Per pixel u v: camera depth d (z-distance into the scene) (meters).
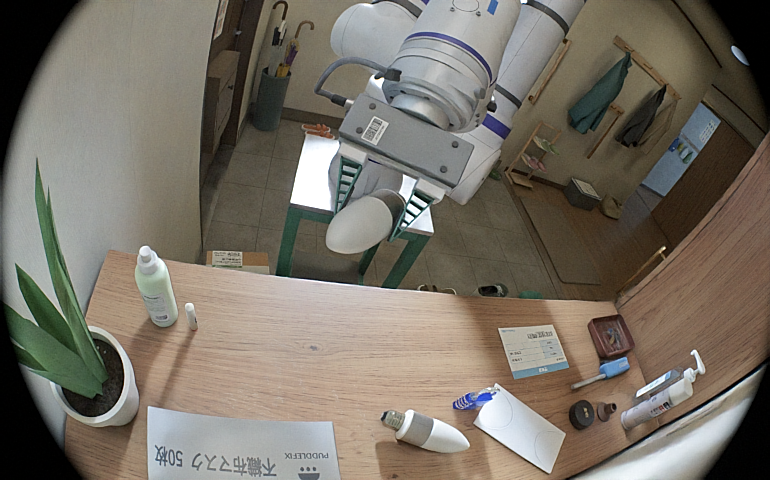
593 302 0.760
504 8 0.302
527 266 2.271
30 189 0.207
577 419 0.493
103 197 0.409
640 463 0.287
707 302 0.527
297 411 0.391
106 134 0.375
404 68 0.296
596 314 0.734
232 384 0.381
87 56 0.251
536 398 0.522
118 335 0.347
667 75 2.318
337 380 0.440
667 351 0.605
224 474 0.236
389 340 0.512
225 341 0.415
